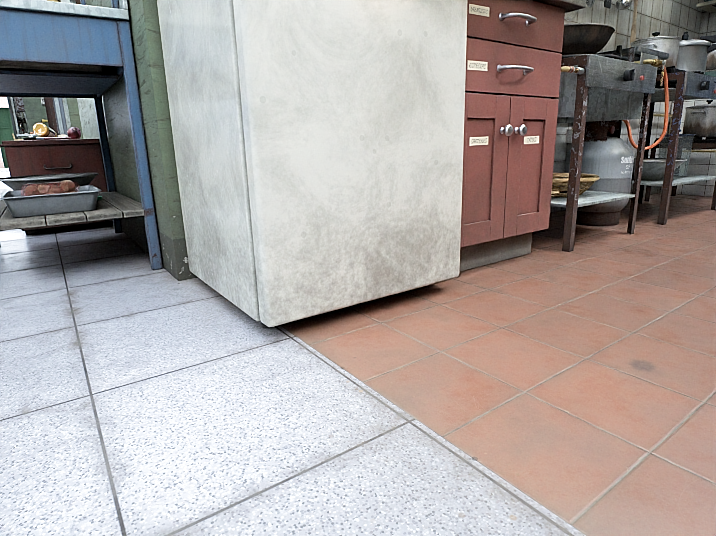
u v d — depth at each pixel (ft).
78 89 6.081
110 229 8.221
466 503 1.733
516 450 2.025
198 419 2.329
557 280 4.476
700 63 7.742
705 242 5.911
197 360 2.988
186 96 3.791
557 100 4.953
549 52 4.709
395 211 3.592
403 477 1.883
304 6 2.822
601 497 1.735
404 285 3.812
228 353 3.080
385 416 2.315
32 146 7.493
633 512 1.657
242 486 1.855
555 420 2.234
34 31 4.209
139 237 6.512
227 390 2.606
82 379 2.768
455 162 3.873
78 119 14.479
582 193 6.634
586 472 1.872
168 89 4.227
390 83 3.319
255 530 1.636
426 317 3.622
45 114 25.830
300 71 2.894
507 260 5.284
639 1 9.075
